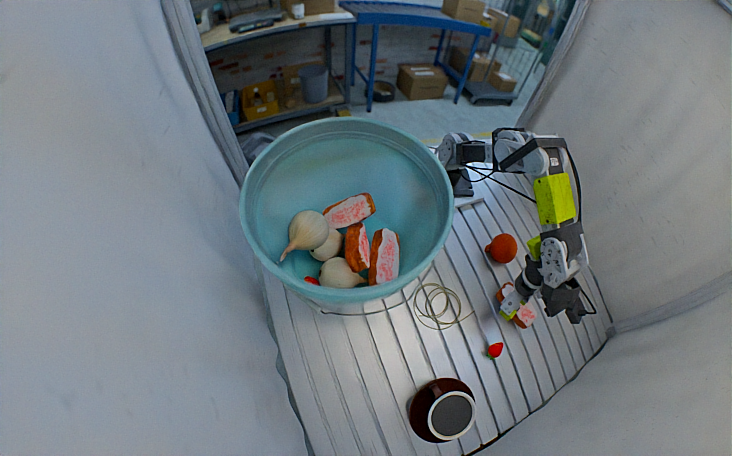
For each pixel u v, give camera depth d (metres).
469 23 1.447
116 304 0.111
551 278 0.350
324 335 0.503
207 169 0.368
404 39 2.074
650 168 0.327
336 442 0.394
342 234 0.584
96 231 0.109
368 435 0.404
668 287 0.304
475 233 0.637
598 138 0.470
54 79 0.051
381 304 0.553
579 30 0.363
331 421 0.416
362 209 0.544
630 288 0.439
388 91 2.117
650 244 0.367
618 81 0.331
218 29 1.202
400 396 0.447
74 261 0.081
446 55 2.305
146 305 0.145
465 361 0.483
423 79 2.017
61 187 0.076
